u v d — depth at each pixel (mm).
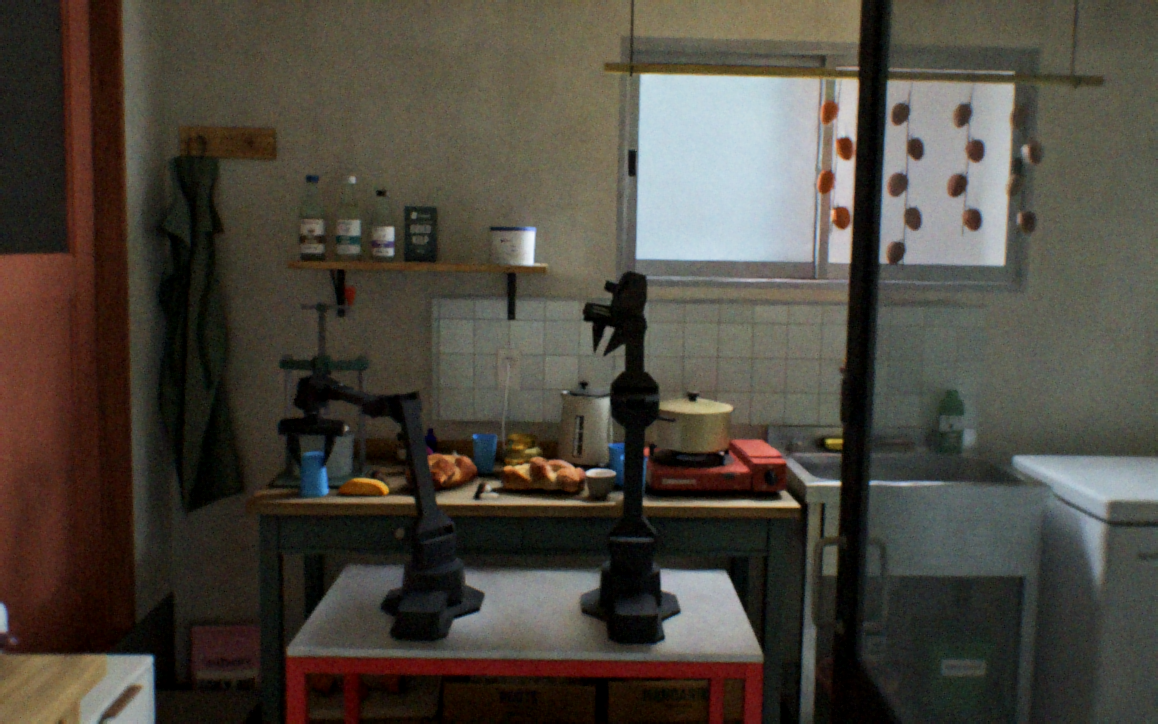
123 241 2444
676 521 2358
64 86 2288
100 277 2438
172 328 2627
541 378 2788
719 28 2727
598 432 2595
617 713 2428
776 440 2819
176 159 2611
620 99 2733
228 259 2728
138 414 2550
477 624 1925
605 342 2786
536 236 2757
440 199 2737
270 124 2700
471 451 2784
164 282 2666
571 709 2421
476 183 2737
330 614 1961
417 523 1998
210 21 2669
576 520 2348
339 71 2695
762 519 2367
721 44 2731
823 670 2818
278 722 2359
